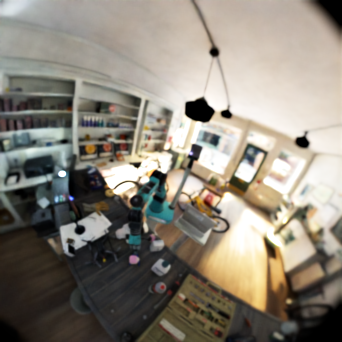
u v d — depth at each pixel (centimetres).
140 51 115.5
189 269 54.7
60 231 53.6
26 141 85.4
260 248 136.4
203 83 182.0
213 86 178.0
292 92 62.4
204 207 184.7
